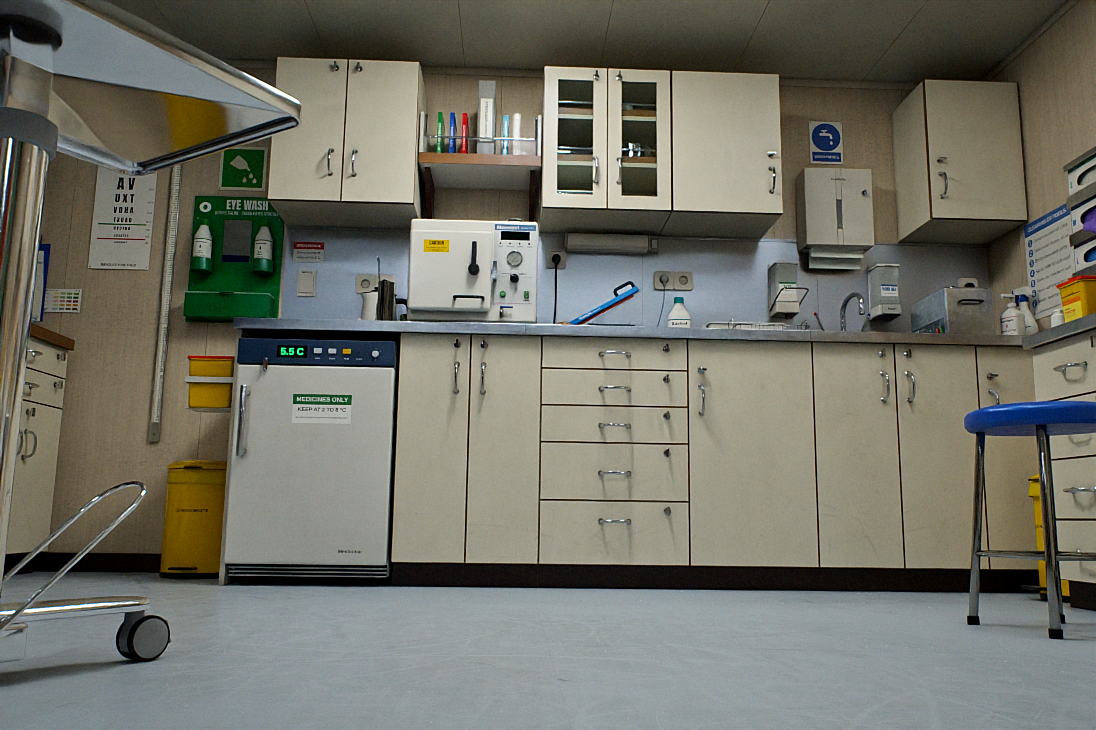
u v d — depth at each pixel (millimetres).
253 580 3202
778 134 3594
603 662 1510
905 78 3965
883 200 3910
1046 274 3457
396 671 1396
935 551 3081
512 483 3056
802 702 1203
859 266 3805
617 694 1240
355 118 3527
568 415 3102
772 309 3760
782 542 3063
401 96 3550
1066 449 2561
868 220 3757
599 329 3127
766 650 1675
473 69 3919
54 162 3775
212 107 1506
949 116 3639
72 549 3527
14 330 1291
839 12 3457
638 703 1182
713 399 3133
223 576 2984
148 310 3692
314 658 1509
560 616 2193
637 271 3807
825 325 3804
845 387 3161
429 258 3133
